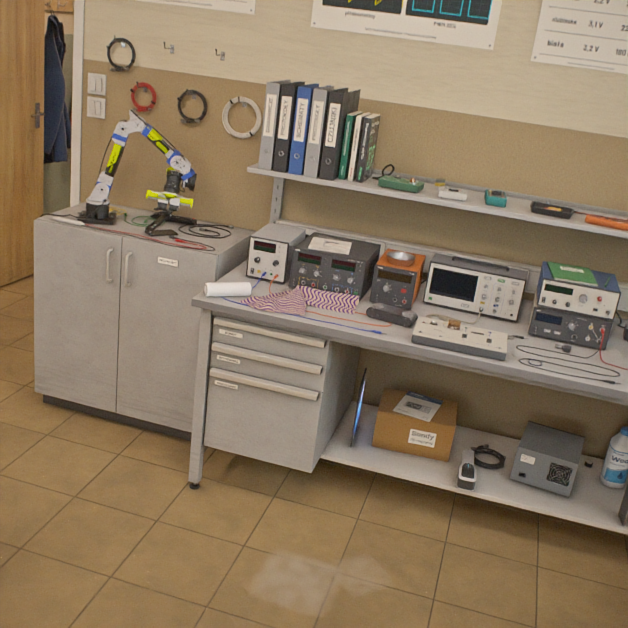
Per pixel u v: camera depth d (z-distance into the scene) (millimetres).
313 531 2835
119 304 3146
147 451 3203
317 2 2992
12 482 2890
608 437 3225
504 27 2844
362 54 3013
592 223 2696
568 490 2887
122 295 3126
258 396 2798
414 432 3033
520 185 3006
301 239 3068
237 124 3239
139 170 3428
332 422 3060
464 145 3016
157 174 3410
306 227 3238
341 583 2588
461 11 2862
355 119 2880
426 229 3161
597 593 2689
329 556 2712
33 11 4411
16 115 4486
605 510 2852
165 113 3311
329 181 2864
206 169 3340
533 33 2824
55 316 3249
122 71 3305
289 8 3033
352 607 2487
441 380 3349
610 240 2978
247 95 3189
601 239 2986
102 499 2861
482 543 2885
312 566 2652
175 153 3134
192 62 3208
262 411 2813
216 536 2741
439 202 2778
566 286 2653
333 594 2533
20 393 3526
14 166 4573
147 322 3134
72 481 2943
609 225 2675
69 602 2356
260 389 2787
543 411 3267
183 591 2463
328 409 2911
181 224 3317
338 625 2404
